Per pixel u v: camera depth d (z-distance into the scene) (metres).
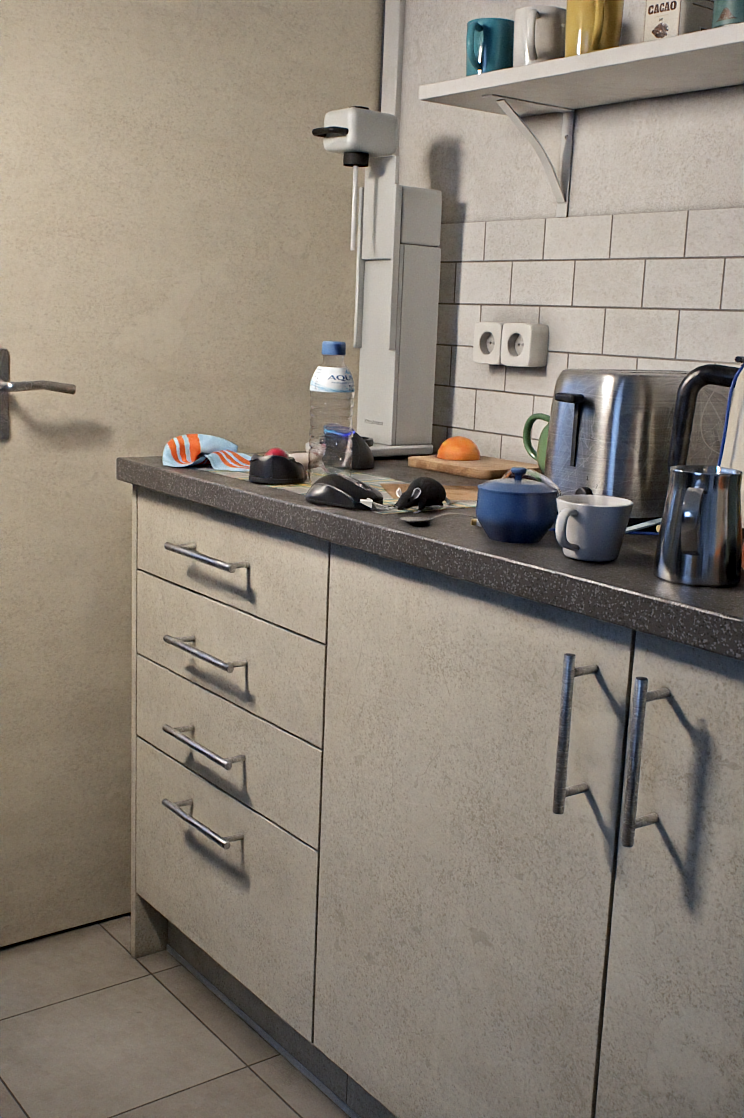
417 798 1.531
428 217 2.181
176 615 2.006
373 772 1.601
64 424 2.149
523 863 1.384
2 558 2.126
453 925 1.495
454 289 2.279
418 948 1.555
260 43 2.238
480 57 1.938
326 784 1.693
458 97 1.948
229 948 1.957
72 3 2.026
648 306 1.919
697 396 1.542
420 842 1.533
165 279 2.212
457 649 1.445
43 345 2.101
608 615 1.209
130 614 2.292
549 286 2.085
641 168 1.916
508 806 1.396
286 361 2.392
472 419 2.269
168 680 2.049
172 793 2.072
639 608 1.177
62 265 2.095
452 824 1.480
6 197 2.019
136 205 2.154
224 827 1.936
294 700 1.740
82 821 2.310
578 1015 1.334
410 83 2.340
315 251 2.386
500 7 2.132
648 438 1.511
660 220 1.887
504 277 2.170
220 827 1.947
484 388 2.236
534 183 2.102
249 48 2.227
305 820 1.744
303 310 2.394
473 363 2.254
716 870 1.167
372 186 2.176
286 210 2.332
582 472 1.547
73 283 2.112
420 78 2.316
